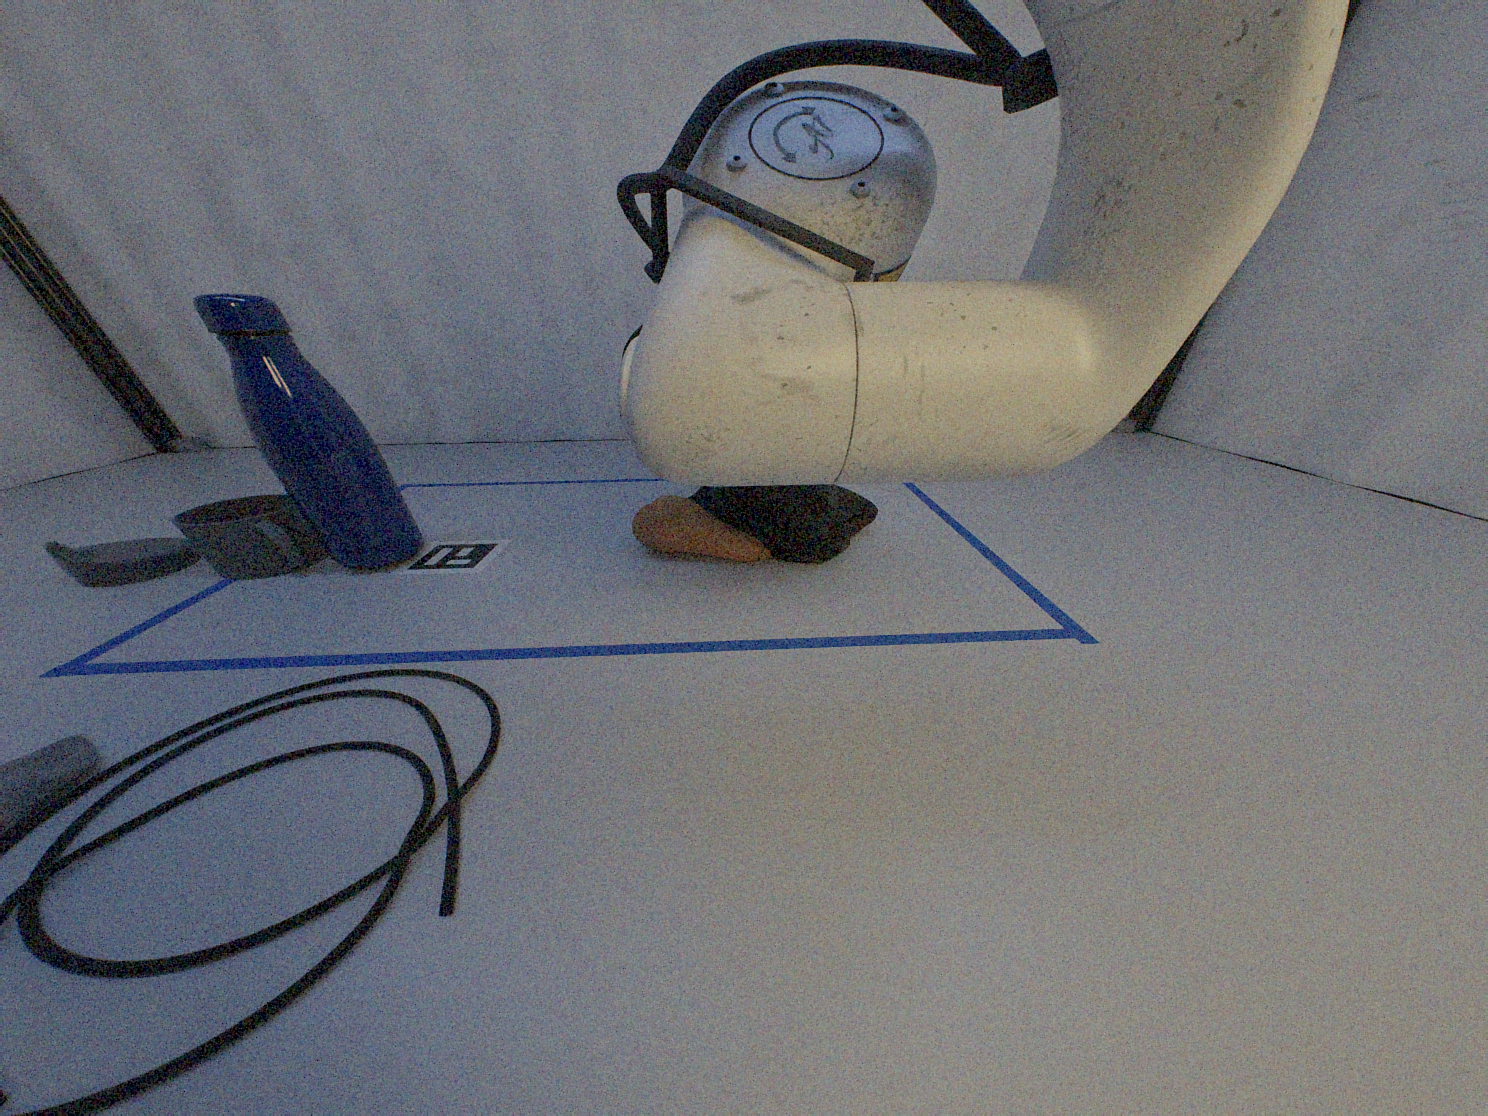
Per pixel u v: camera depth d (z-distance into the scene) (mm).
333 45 597
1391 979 162
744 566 438
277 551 423
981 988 161
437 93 623
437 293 759
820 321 123
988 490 621
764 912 182
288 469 367
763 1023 154
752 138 136
